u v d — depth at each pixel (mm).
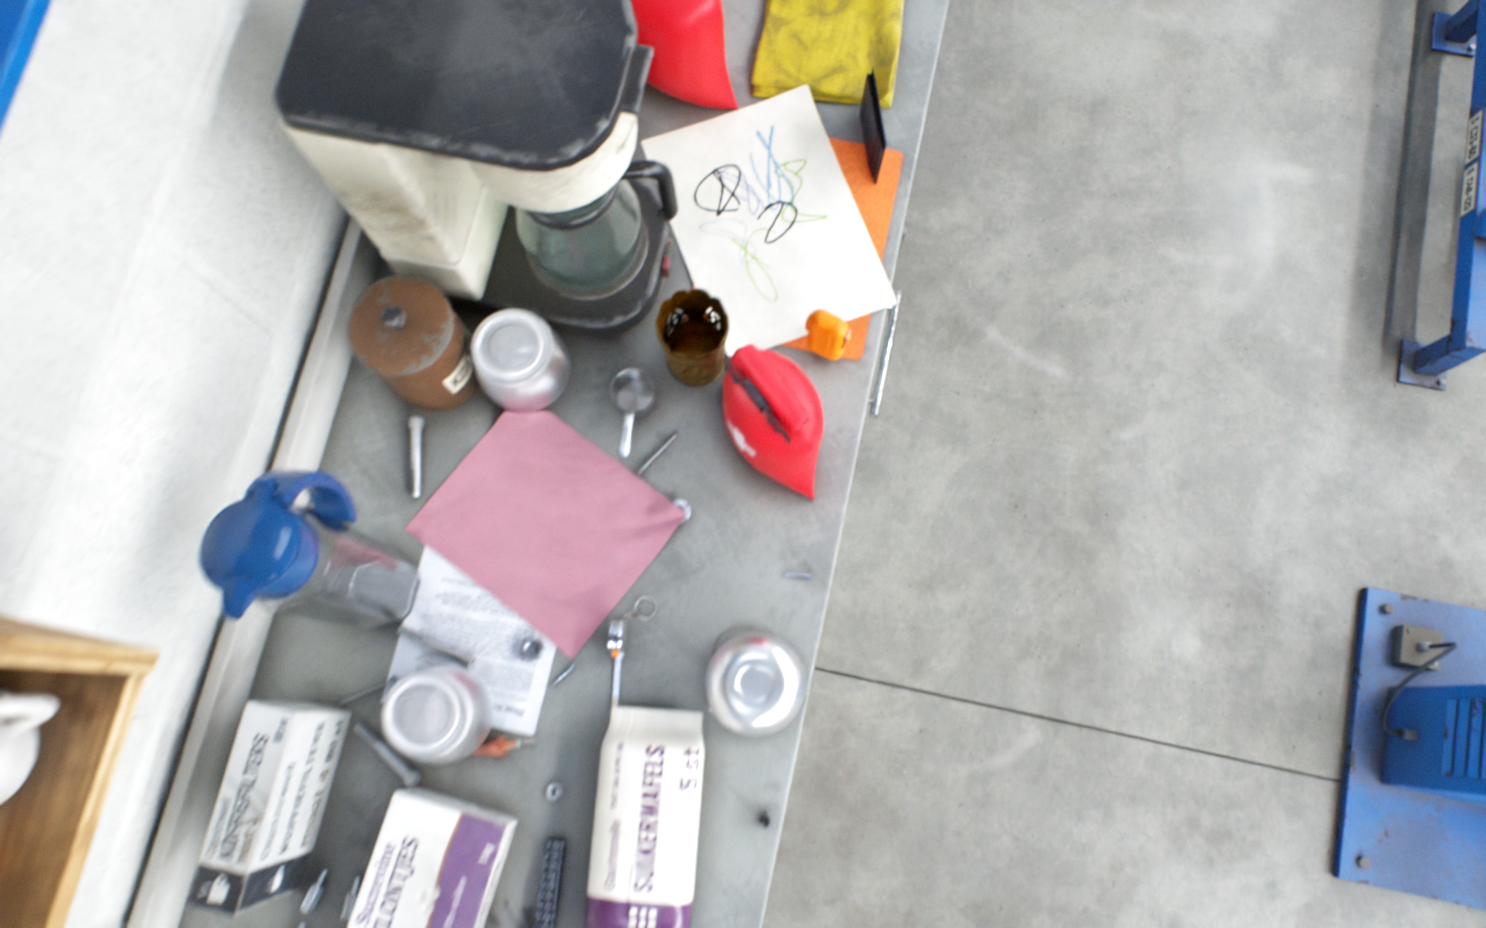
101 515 718
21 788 535
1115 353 1946
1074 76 2061
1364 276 1973
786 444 832
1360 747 1781
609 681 940
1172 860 1766
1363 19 2081
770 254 1017
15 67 554
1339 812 1777
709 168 1038
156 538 788
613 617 952
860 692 1826
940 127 2041
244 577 696
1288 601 1852
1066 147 2031
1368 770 1773
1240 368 1939
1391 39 2072
